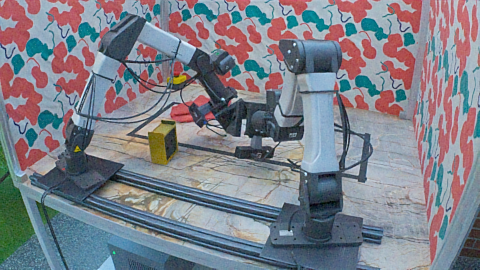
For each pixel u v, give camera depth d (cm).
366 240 78.4
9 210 207.3
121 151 114.4
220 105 110.7
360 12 134.4
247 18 152.0
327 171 69.3
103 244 190.4
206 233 77.6
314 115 67.8
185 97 158.5
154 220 80.3
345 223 78.1
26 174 95.6
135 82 155.0
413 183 100.4
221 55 107.0
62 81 112.0
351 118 142.3
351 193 96.4
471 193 49.9
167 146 108.0
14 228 192.2
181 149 116.7
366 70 144.1
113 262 135.9
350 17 136.8
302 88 70.2
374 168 108.2
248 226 84.2
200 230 78.0
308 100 68.7
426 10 121.8
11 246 177.5
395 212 88.3
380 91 145.6
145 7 149.1
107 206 83.7
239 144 120.6
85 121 87.9
